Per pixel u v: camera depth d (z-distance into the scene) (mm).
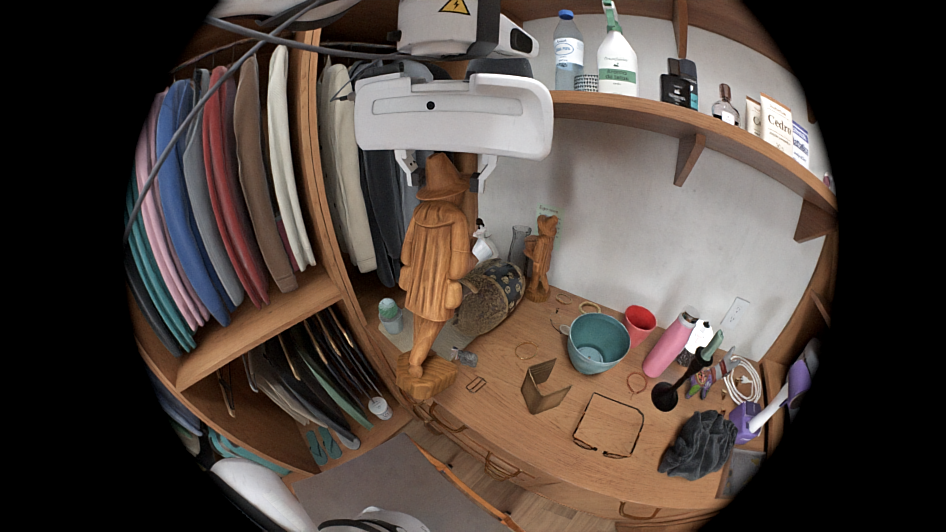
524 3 342
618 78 275
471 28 108
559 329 606
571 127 549
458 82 145
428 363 277
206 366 173
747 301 304
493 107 163
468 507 215
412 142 192
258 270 380
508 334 603
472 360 488
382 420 913
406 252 272
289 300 468
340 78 377
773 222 204
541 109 150
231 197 260
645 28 262
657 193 460
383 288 985
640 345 508
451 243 240
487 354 542
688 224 421
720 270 373
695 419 207
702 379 286
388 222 645
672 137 374
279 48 207
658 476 161
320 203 421
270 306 432
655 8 181
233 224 275
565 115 476
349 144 465
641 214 512
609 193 555
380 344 552
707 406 250
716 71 191
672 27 206
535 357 527
